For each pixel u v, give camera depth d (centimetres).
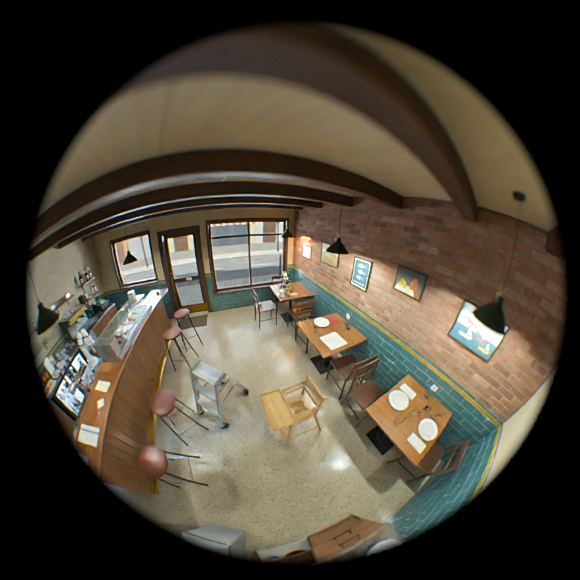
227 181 128.1
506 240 44.8
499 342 54.6
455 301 99.3
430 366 123.1
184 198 116.3
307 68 8.5
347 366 202.9
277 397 130.9
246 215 330.8
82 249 123.5
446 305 108.3
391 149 49.1
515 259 40.0
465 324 89.1
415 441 74.9
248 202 214.1
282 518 47.4
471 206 49.7
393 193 121.3
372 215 175.0
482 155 16.6
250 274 404.6
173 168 52.3
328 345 203.2
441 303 113.3
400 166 64.4
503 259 50.9
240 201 208.3
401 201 130.2
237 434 139.5
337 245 166.4
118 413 61.2
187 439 113.7
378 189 112.4
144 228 231.8
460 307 94.4
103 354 77.9
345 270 243.4
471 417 61.7
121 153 23.6
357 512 47.3
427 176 62.5
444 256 104.6
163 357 219.8
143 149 31.4
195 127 33.3
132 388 103.7
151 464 39.2
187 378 200.9
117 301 245.1
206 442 119.0
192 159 54.9
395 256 158.1
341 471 100.4
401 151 47.5
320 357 274.2
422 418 94.2
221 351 270.1
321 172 88.4
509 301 48.3
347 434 145.5
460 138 17.7
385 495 58.6
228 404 177.3
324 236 279.7
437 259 112.0
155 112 14.8
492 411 41.8
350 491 74.7
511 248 41.9
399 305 162.0
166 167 49.9
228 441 128.2
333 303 286.1
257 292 424.9
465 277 87.8
